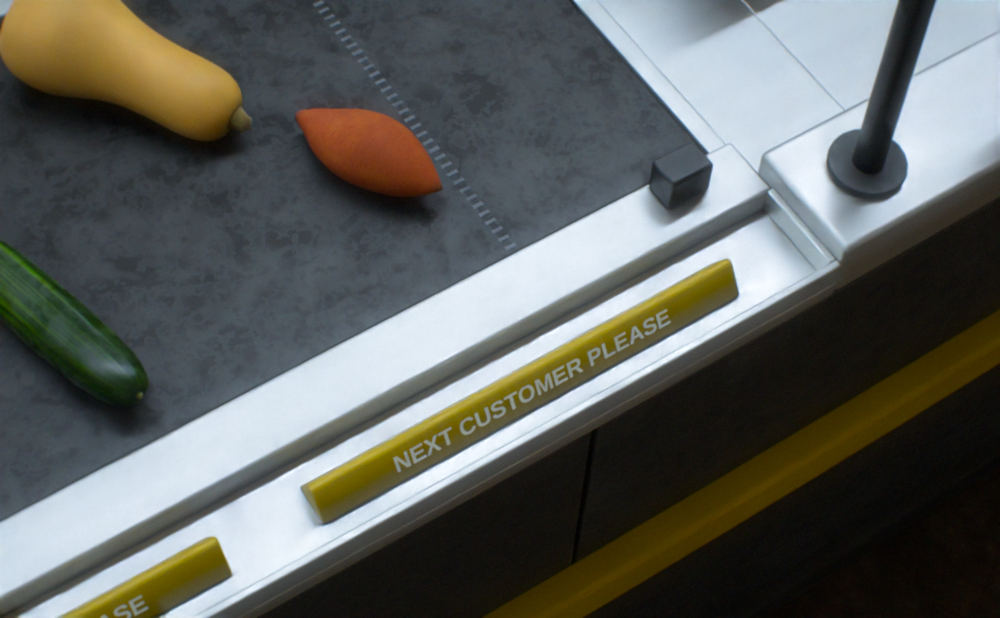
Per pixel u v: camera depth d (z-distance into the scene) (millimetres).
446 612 1648
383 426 1503
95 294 1545
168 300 1545
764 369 1648
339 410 1482
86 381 1457
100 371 1450
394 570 1512
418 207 1604
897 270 1656
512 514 1565
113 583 1421
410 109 1661
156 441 1461
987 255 1766
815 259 1592
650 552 1762
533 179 1625
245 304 1545
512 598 1717
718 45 1715
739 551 2011
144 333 1527
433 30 1711
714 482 1793
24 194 1597
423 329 1525
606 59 1700
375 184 1577
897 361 1843
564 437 1506
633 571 1765
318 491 1438
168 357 1516
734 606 2151
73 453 1465
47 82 1600
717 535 1830
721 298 1571
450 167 1628
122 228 1581
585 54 1702
